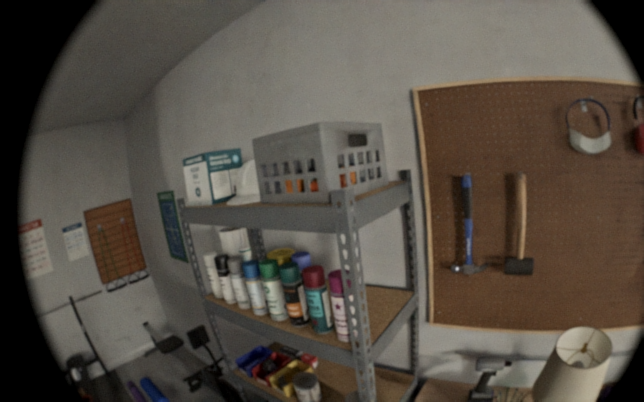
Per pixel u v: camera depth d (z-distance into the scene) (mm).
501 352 965
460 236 959
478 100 821
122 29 931
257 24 1247
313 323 885
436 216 992
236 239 1220
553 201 755
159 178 2166
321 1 1036
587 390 447
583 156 664
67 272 1965
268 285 960
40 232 1685
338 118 1137
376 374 1227
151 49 1317
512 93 752
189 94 1680
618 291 636
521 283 863
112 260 2435
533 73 711
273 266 957
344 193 663
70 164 2023
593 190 664
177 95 1774
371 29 966
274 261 977
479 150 861
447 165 931
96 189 2341
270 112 1319
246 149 1461
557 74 663
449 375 1117
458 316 1019
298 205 771
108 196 2480
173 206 2093
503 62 757
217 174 1061
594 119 611
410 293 1076
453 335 1072
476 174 907
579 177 687
